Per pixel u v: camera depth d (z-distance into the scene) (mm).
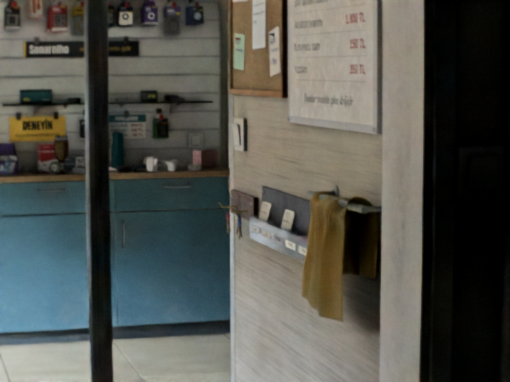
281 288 2638
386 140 1942
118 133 6273
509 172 1843
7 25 6060
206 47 6510
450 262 1834
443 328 1842
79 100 6258
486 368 1883
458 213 1841
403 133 1875
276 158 2643
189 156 6545
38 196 5975
